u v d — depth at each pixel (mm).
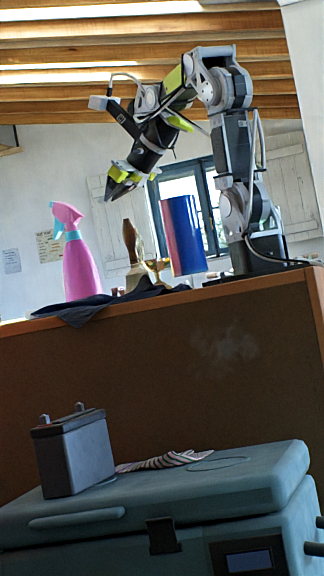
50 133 9862
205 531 1438
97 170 9766
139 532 1493
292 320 1785
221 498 1430
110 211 9671
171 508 1446
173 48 6286
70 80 7175
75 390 1877
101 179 9682
